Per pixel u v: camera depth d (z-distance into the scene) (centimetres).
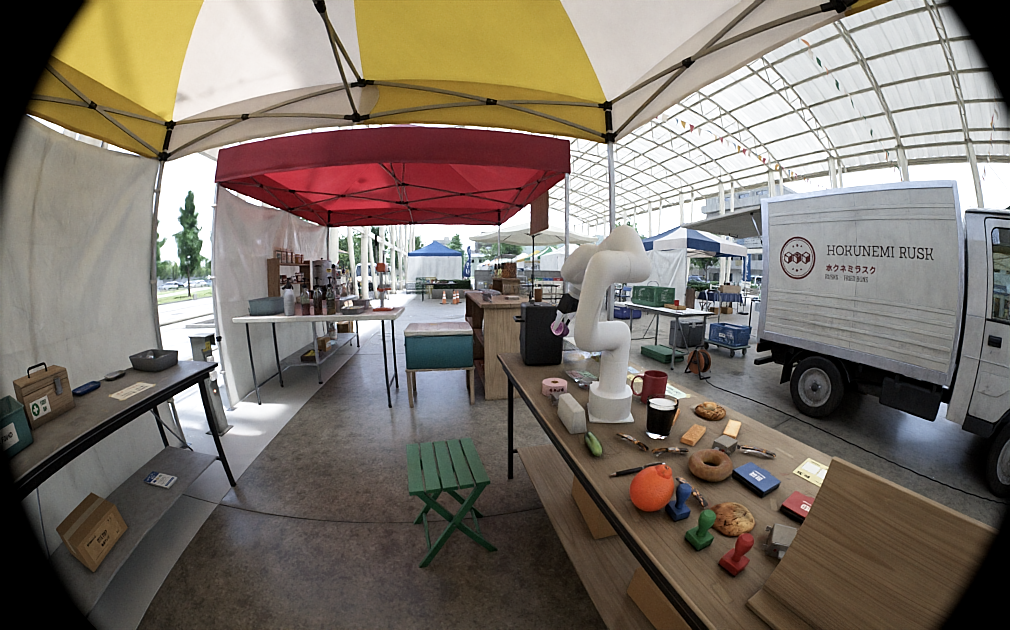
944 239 60.3
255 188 227.5
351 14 88.8
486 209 517.9
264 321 198.9
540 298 266.3
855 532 13.3
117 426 40.2
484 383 277.9
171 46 48.3
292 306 209.6
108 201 59.0
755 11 54.5
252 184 218.3
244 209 217.1
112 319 71.9
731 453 58.4
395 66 126.6
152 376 75.6
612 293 178.6
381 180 404.3
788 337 206.5
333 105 129.4
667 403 71.9
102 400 41.6
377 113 134.6
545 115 155.3
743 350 384.6
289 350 321.8
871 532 11.4
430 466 99.5
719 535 35.5
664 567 32.0
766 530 32.1
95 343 57.5
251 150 167.2
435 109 144.1
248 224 224.4
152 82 55.7
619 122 159.1
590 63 137.1
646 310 385.3
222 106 107.1
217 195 165.8
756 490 42.7
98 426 30.6
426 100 141.9
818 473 41.5
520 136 220.1
